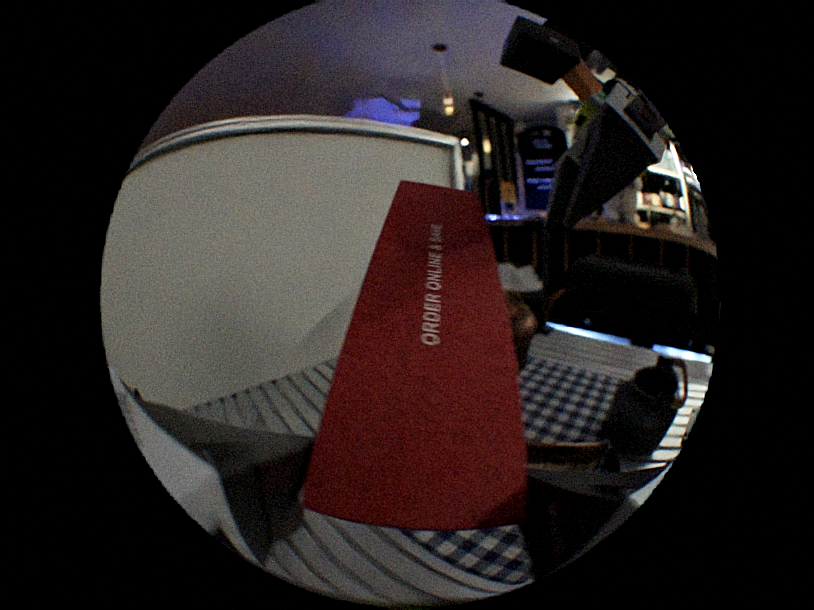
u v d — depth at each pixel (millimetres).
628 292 789
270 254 575
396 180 771
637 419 265
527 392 506
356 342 96
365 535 241
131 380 334
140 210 328
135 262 344
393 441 73
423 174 833
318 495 58
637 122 76
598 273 865
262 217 547
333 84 1847
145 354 378
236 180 487
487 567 173
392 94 2248
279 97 1831
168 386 423
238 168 483
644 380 357
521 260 1492
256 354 580
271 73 1348
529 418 431
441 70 1759
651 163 82
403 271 127
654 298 707
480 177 2602
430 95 2319
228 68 959
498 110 2678
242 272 537
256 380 585
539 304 914
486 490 63
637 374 332
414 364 93
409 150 782
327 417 75
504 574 152
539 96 2087
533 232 1387
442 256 139
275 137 521
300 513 260
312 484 60
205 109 1422
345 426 74
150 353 389
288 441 67
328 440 70
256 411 507
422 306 113
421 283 123
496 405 84
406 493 62
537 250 1406
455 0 670
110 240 254
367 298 112
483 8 729
